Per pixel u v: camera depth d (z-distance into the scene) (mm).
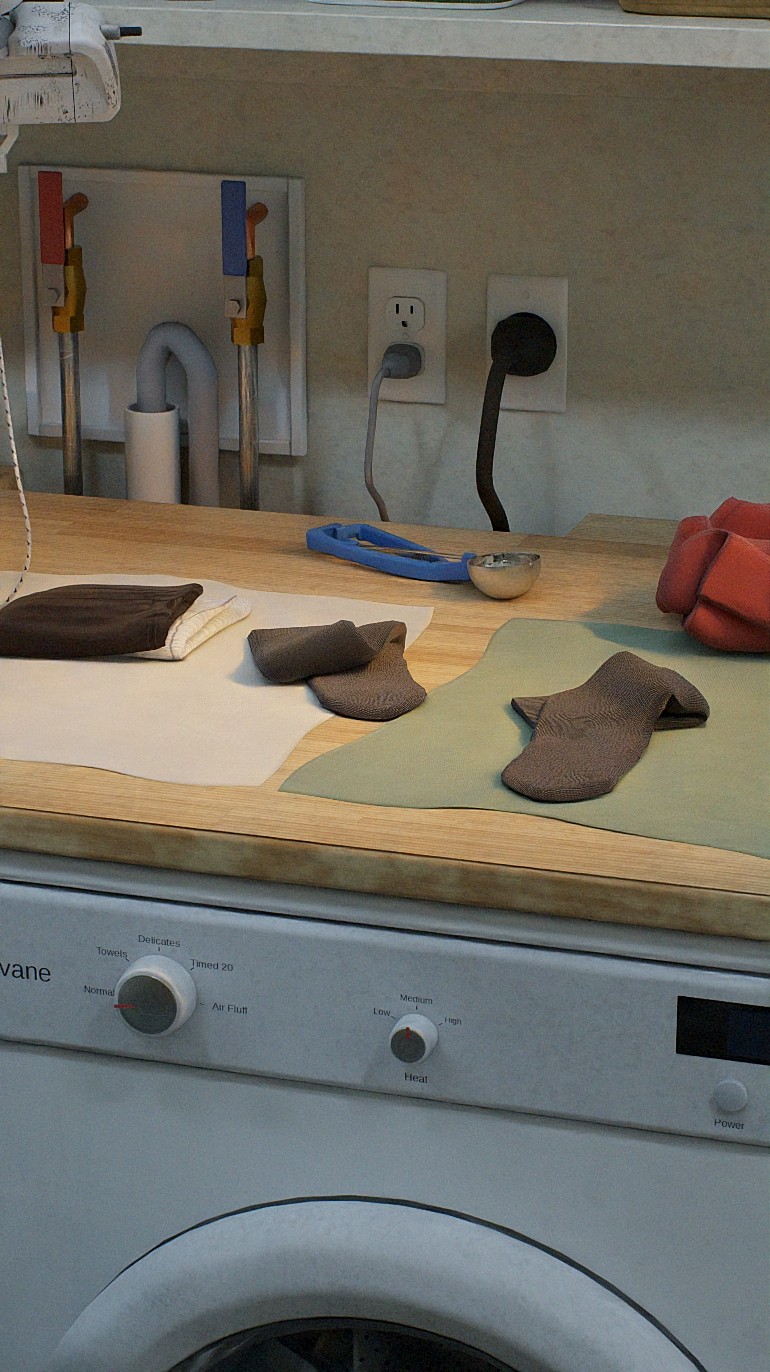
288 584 2447
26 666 2247
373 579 2461
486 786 2008
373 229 2639
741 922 1842
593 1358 1920
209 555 2526
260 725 2123
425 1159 1967
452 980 1917
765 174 2524
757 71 2481
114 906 1976
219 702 2170
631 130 2546
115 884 1974
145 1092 2016
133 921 1974
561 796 1977
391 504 2709
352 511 2722
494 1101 1933
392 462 2697
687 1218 1923
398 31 2269
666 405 2607
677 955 1870
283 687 2202
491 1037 1920
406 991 1929
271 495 2741
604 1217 1940
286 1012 1959
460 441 2672
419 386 2663
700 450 2609
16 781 2018
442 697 2179
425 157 2607
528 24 2239
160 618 2255
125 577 2458
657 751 2074
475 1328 1938
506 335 2590
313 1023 1956
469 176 2600
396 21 2268
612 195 2567
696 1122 1895
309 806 1975
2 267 2755
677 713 2113
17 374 2782
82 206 2693
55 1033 2016
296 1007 1956
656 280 2577
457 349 2648
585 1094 1912
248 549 2543
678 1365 1930
